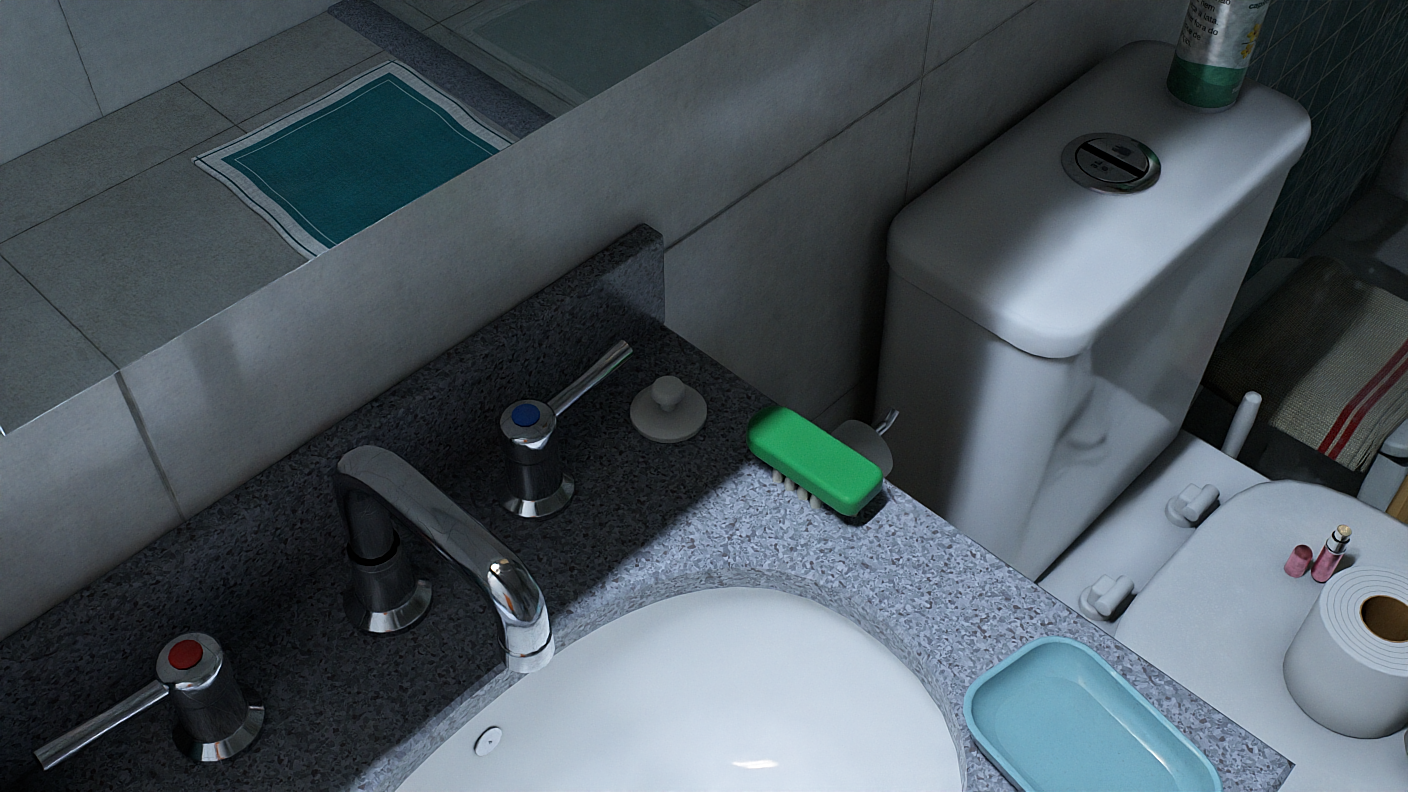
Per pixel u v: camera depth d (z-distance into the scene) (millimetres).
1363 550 1289
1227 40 1107
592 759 847
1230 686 1192
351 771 690
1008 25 1074
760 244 974
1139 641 1225
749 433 802
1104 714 707
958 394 1104
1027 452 1098
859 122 985
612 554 779
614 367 790
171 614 703
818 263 1051
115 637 682
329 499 746
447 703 715
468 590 762
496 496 802
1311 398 1692
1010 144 1131
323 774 689
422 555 778
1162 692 721
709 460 825
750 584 788
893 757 814
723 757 865
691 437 837
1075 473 1205
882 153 1034
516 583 596
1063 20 1141
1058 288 1016
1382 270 2212
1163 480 1407
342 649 737
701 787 856
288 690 720
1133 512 1380
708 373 872
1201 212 1076
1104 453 1243
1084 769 686
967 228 1060
